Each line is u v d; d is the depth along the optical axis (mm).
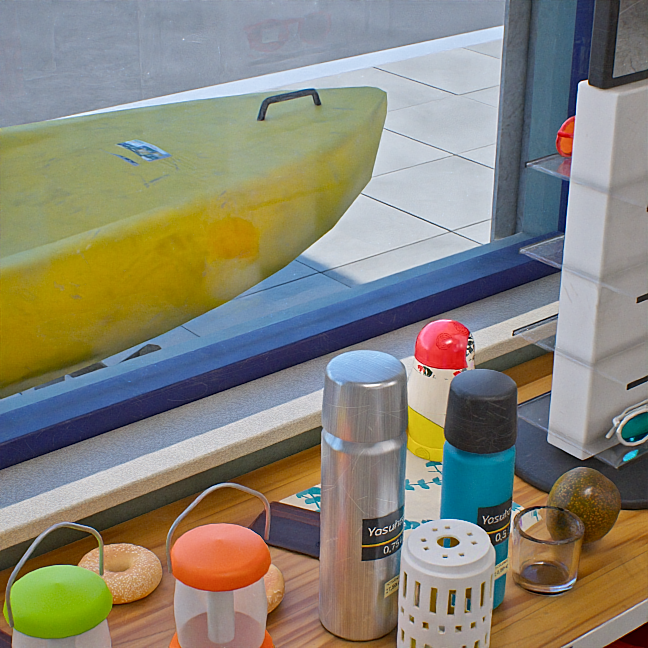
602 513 1508
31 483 1548
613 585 1505
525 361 1963
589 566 1535
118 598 1455
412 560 1343
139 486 1560
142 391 1673
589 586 1503
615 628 1464
